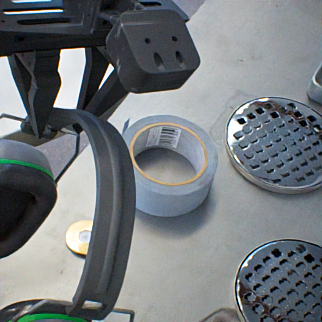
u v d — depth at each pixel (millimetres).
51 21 639
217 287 953
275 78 1145
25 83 663
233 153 1048
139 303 928
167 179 1026
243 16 1203
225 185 1034
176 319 924
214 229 996
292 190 1031
